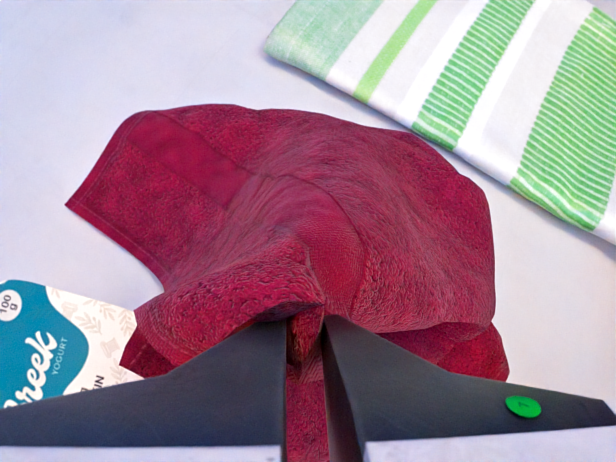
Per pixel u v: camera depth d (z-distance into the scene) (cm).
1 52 14.8
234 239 12.9
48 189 15.8
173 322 8.3
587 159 22.4
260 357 6.6
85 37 16.2
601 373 23.5
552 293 22.8
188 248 16.2
